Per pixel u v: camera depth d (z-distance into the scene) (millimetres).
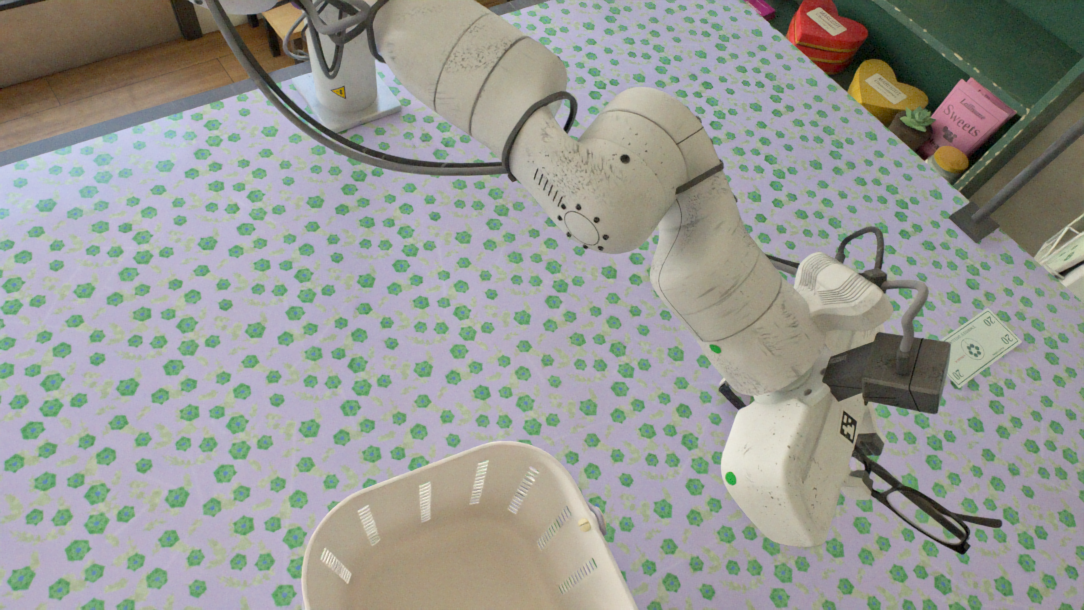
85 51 1938
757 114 1173
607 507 785
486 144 415
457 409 818
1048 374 981
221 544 704
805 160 1132
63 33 1866
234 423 769
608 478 803
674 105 395
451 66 391
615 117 391
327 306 862
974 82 1553
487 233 957
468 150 1031
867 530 819
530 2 1240
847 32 1690
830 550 799
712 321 424
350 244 914
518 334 883
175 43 2071
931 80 1707
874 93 1638
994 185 1712
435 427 802
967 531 466
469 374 844
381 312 869
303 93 1022
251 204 922
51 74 1938
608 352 889
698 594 751
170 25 2028
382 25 399
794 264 505
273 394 793
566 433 823
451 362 848
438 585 713
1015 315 1028
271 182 946
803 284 469
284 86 1041
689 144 395
